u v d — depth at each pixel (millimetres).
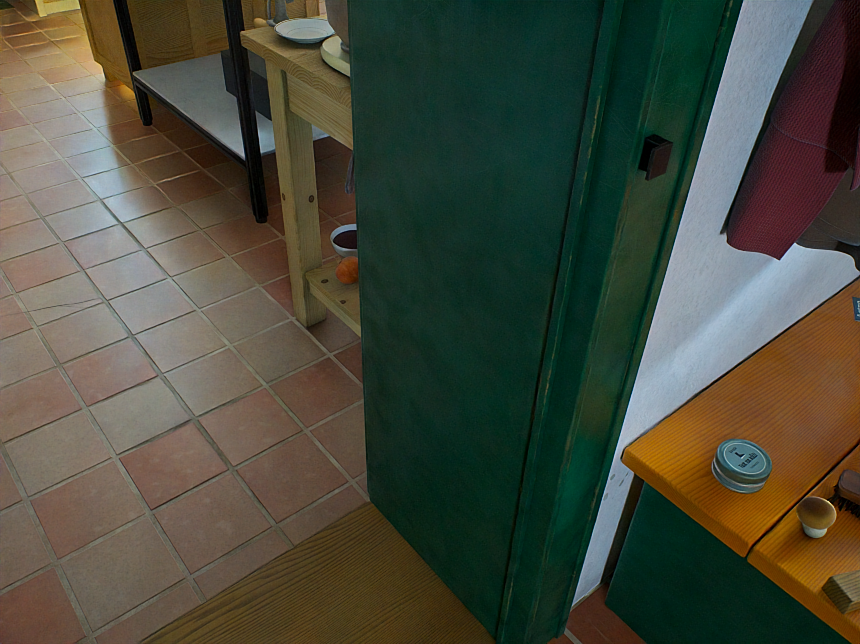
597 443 1020
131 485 1642
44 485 1635
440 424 1218
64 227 2456
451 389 1144
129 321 2084
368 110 1024
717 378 1289
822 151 842
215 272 2278
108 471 1669
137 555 1504
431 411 1226
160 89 2795
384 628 1395
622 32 654
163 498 1615
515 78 779
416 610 1425
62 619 1394
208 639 1370
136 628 1384
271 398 1861
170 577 1467
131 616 1402
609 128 706
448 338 1092
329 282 1927
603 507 1252
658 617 1321
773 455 1149
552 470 1010
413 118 948
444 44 846
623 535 1417
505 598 1254
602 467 1071
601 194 747
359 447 1742
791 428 1195
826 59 785
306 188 1823
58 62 3615
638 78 659
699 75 700
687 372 1174
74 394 1857
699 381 1235
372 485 1573
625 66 665
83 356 1968
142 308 2131
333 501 1620
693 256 960
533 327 920
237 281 2245
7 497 1607
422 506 1407
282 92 1645
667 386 1148
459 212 949
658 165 691
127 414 1807
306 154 1770
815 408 1232
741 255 1065
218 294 2192
